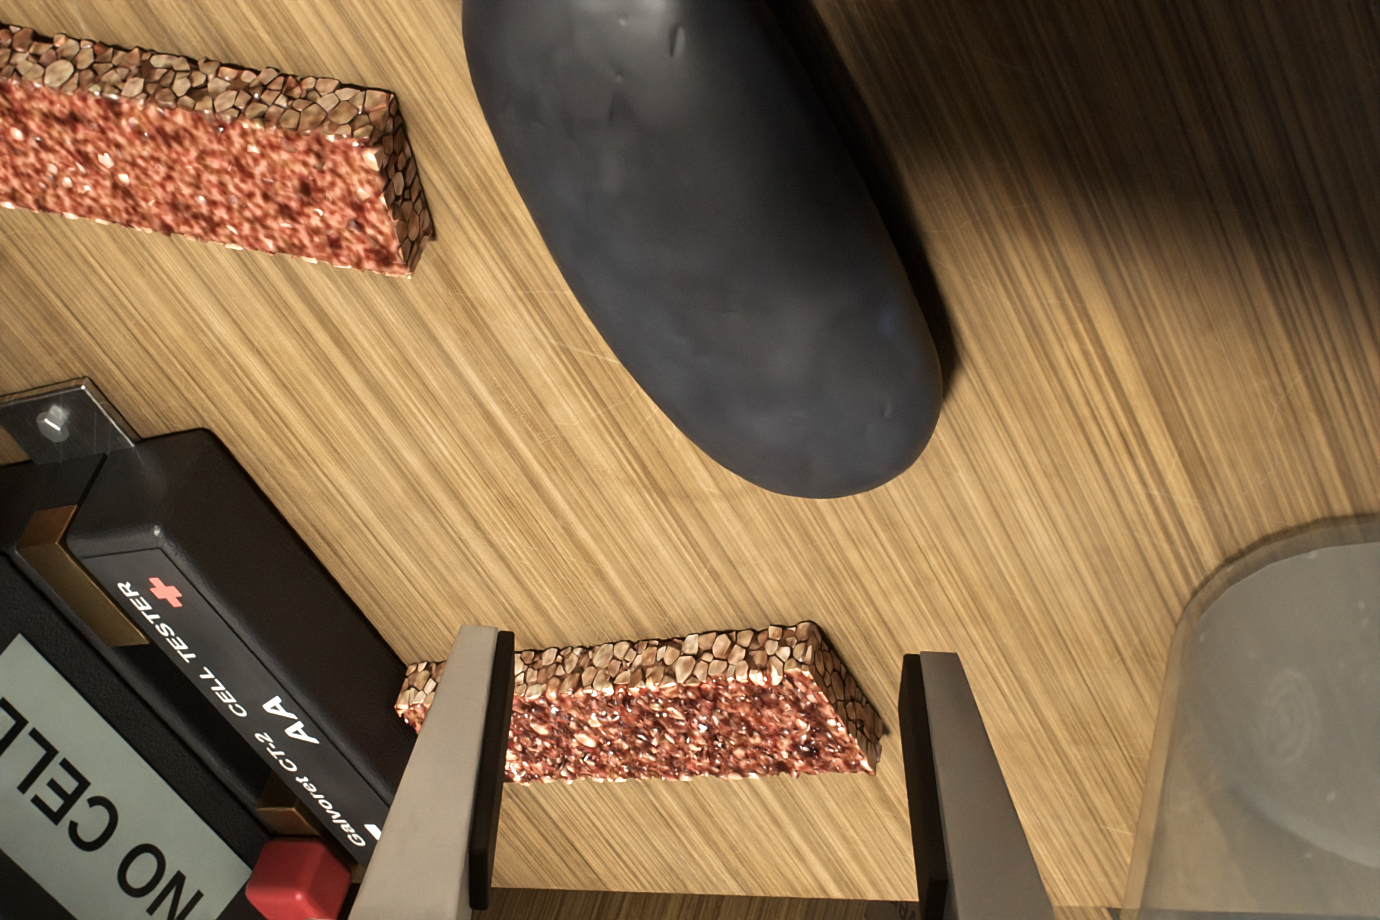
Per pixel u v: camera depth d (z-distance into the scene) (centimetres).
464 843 19.1
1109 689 37.6
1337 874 39.1
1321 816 38.0
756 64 27.3
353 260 34.7
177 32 34.0
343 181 33.3
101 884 48.4
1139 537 34.1
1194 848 40.4
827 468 32.0
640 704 42.3
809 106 28.1
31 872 47.3
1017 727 39.7
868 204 29.3
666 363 31.3
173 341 41.1
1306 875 39.6
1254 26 25.9
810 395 30.7
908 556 36.9
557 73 27.9
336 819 48.7
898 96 29.0
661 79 27.3
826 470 32.0
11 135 35.9
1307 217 27.8
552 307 35.6
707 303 29.9
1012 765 40.7
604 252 30.0
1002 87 28.2
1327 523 32.1
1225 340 30.1
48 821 47.2
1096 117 27.9
